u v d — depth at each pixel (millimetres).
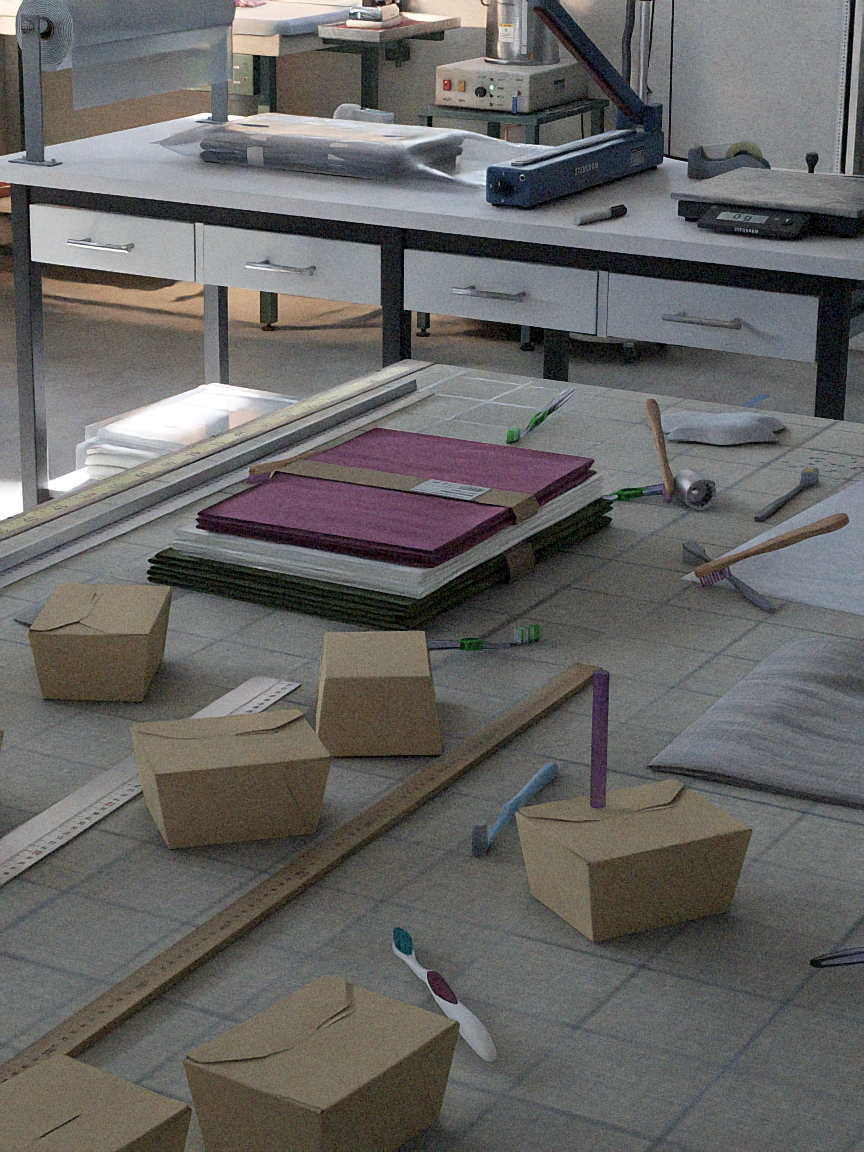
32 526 2658
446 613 2411
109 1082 1443
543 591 2476
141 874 1855
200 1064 1463
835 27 7233
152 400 6800
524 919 1793
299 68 8111
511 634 2357
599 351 7400
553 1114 1541
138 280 8267
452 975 1711
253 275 4795
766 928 1784
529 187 4531
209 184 4769
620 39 7558
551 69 7309
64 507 2722
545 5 4531
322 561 2404
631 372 7162
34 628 2159
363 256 4668
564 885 1772
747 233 4368
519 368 7191
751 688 2199
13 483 6042
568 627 2377
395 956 1736
